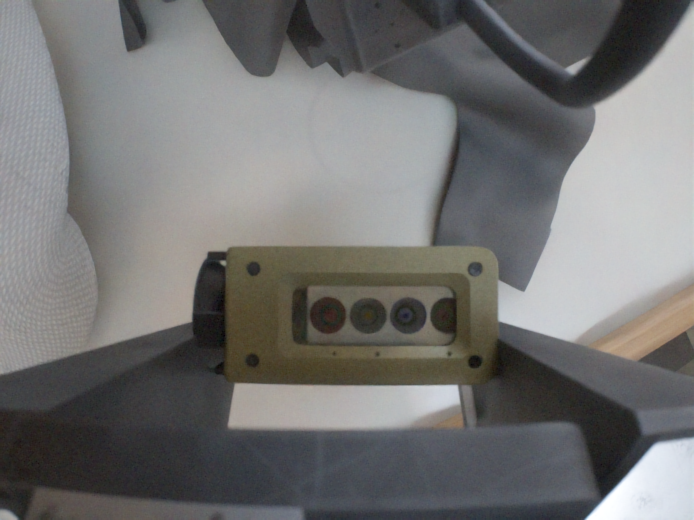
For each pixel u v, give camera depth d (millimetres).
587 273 219
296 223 224
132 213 227
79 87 233
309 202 225
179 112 230
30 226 157
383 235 223
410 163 225
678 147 223
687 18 228
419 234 223
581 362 75
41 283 157
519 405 86
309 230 224
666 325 198
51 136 170
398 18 94
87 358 78
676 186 221
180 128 230
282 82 230
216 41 233
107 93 232
